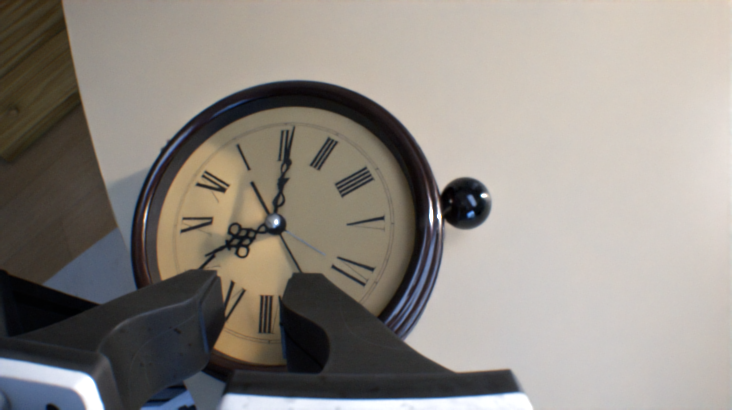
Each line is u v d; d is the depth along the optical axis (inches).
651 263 7.54
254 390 2.32
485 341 7.42
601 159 8.36
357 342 3.58
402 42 9.76
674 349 6.91
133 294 4.24
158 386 4.05
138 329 3.81
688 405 6.50
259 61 9.96
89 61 10.77
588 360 7.09
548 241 7.92
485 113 8.94
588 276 7.61
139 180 9.19
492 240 8.03
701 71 8.90
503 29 9.67
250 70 9.89
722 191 7.83
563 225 7.99
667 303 7.23
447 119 8.97
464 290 7.77
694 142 8.28
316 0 10.48
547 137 8.64
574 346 7.21
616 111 8.71
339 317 4.02
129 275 20.86
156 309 3.95
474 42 9.60
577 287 7.57
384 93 9.32
